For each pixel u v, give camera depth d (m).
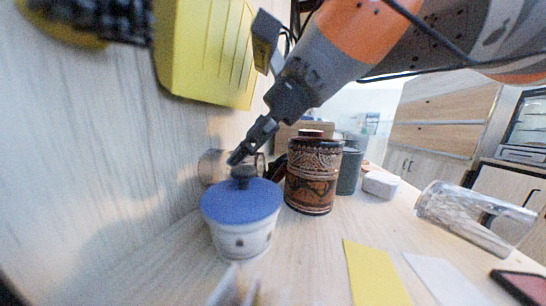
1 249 0.068
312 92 0.178
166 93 0.162
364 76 0.257
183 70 0.139
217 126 0.264
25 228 0.077
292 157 0.223
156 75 0.148
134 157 0.138
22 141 0.074
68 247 0.097
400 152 1.701
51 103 0.084
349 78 0.180
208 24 0.143
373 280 0.124
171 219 0.188
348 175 0.275
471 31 0.140
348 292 0.116
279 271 0.134
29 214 0.078
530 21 0.117
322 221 0.210
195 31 0.135
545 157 0.574
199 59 0.151
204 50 0.153
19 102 0.072
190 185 0.216
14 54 0.067
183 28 0.123
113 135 0.119
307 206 0.219
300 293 0.115
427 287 0.117
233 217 0.114
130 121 0.131
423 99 1.407
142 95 0.138
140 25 0.084
